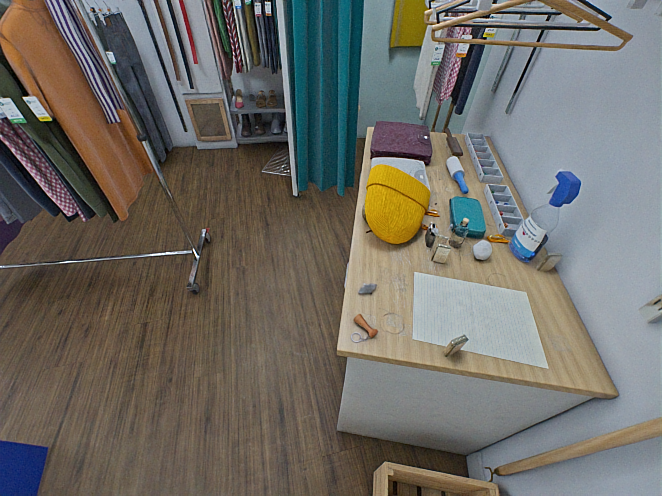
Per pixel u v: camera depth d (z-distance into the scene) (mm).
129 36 2241
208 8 1913
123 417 1315
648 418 545
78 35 1016
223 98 2707
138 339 1574
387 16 2474
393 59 2715
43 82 930
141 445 1243
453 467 1198
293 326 1634
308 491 1142
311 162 2256
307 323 1648
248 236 2134
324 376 1446
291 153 2115
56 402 1356
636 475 554
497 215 968
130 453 1223
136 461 1204
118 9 2127
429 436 1107
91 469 1185
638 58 659
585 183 770
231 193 2500
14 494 1056
